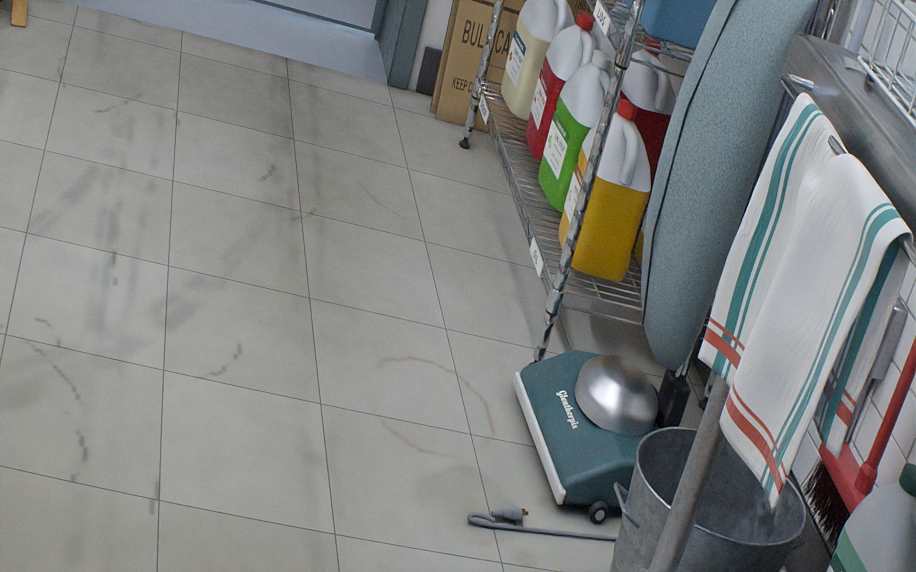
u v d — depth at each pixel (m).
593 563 2.265
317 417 2.319
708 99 2.198
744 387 1.457
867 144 1.401
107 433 2.082
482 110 3.266
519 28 3.229
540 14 3.167
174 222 2.654
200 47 3.360
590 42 2.982
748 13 2.148
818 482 2.228
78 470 1.988
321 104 3.336
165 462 2.080
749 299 1.540
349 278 2.723
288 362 2.417
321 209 2.909
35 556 1.814
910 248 1.221
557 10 3.183
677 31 2.495
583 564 2.254
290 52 3.519
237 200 2.812
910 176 1.313
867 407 2.259
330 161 3.105
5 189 2.524
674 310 2.315
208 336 2.391
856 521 1.762
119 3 3.396
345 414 2.355
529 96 3.209
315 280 2.671
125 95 3.011
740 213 2.219
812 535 2.368
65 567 1.821
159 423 2.150
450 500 2.267
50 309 2.278
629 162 2.607
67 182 2.627
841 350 1.341
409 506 2.216
